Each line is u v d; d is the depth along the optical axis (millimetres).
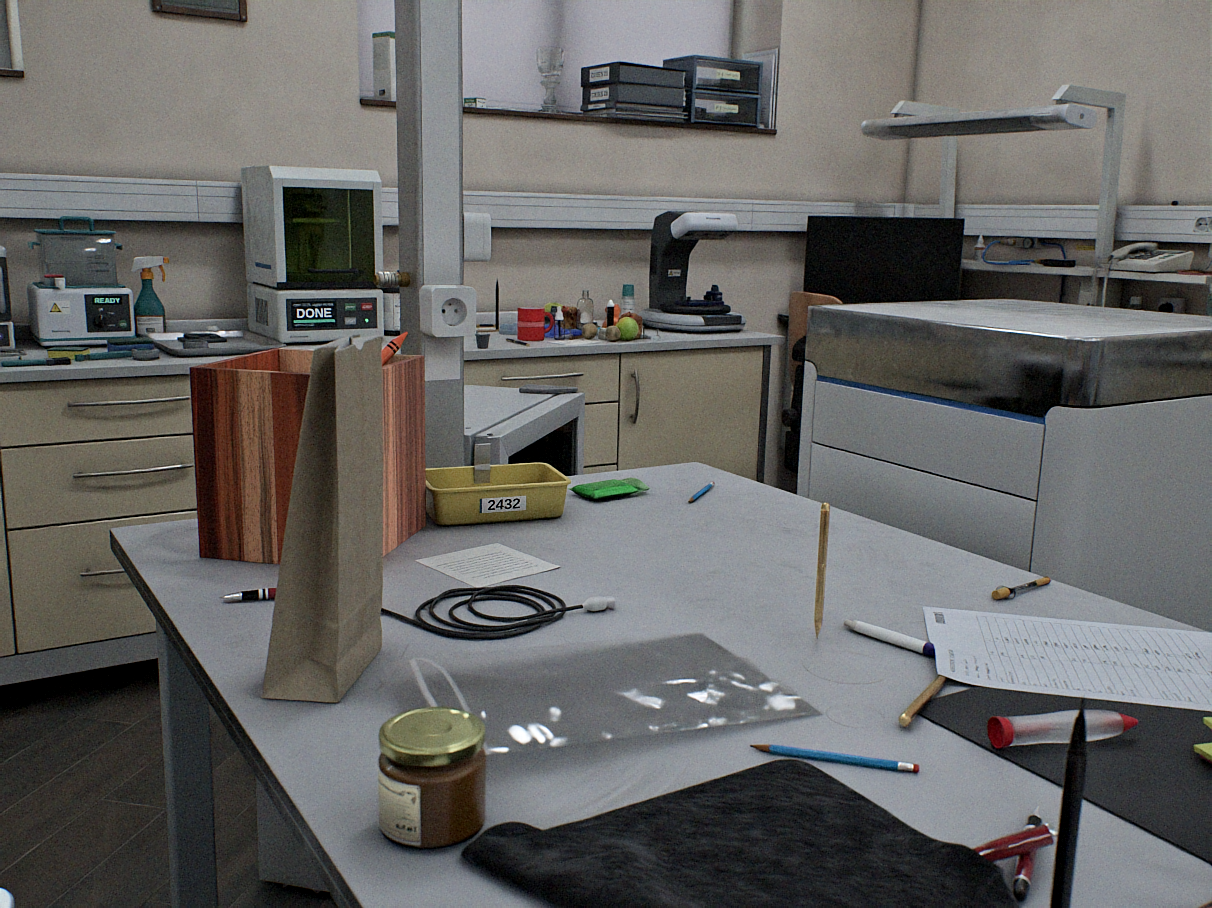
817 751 869
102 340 2971
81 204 3095
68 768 2484
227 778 2452
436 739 732
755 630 1135
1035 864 727
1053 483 2097
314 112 3424
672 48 4289
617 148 3982
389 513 1351
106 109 3137
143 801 2354
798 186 4429
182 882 1479
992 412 2200
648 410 3486
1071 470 2078
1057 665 1060
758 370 3681
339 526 915
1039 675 1035
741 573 1313
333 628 933
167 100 3211
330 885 731
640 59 4227
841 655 1076
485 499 1474
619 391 3423
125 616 2797
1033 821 770
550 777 832
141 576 1258
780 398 4589
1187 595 2335
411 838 728
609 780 830
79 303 2927
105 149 3154
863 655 1078
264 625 1117
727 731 913
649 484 1729
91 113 3120
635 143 4015
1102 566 2158
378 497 1013
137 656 2836
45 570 2683
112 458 2711
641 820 771
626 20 4167
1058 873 623
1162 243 3800
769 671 1034
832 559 1375
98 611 2762
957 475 2280
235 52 3279
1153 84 3781
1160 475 2202
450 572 1289
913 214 4617
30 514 2643
